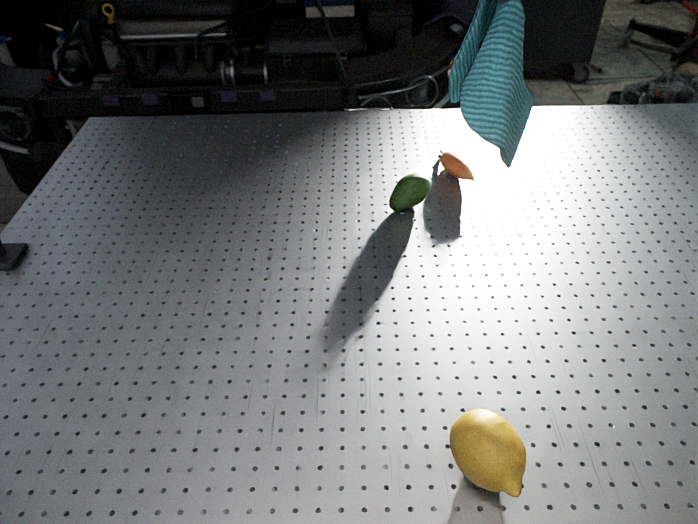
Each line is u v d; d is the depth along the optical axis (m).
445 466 0.648
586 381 0.733
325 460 0.657
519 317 0.821
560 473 0.638
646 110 1.305
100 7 1.723
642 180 1.085
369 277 0.895
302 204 1.052
